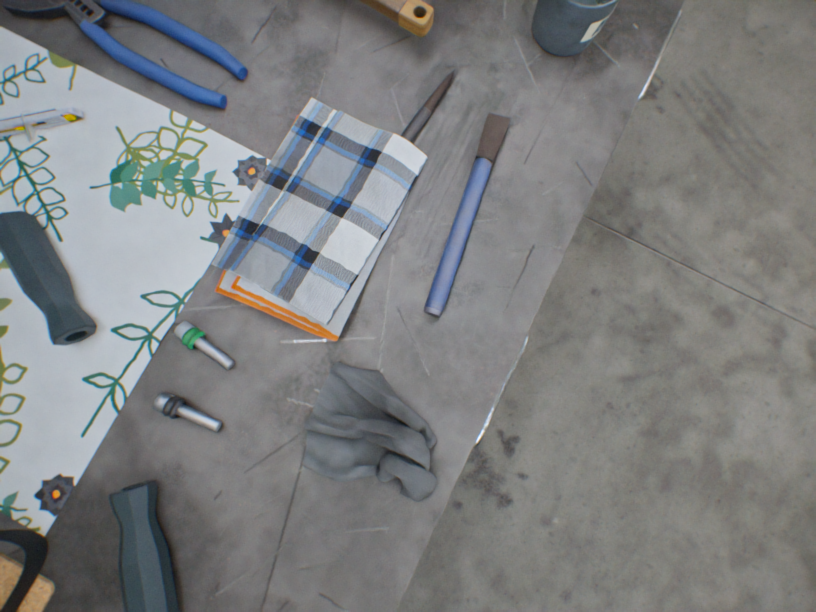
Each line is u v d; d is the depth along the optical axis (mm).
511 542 1191
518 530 1195
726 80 1394
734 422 1248
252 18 421
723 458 1233
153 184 395
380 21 424
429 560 1180
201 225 391
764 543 1205
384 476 346
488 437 1227
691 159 1355
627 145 1356
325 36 420
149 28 417
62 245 385
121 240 387
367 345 381
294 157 400
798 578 1194
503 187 403
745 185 1347
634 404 1249
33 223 369
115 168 396
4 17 416
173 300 381
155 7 420
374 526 361
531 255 395
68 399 368
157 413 369
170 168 398
